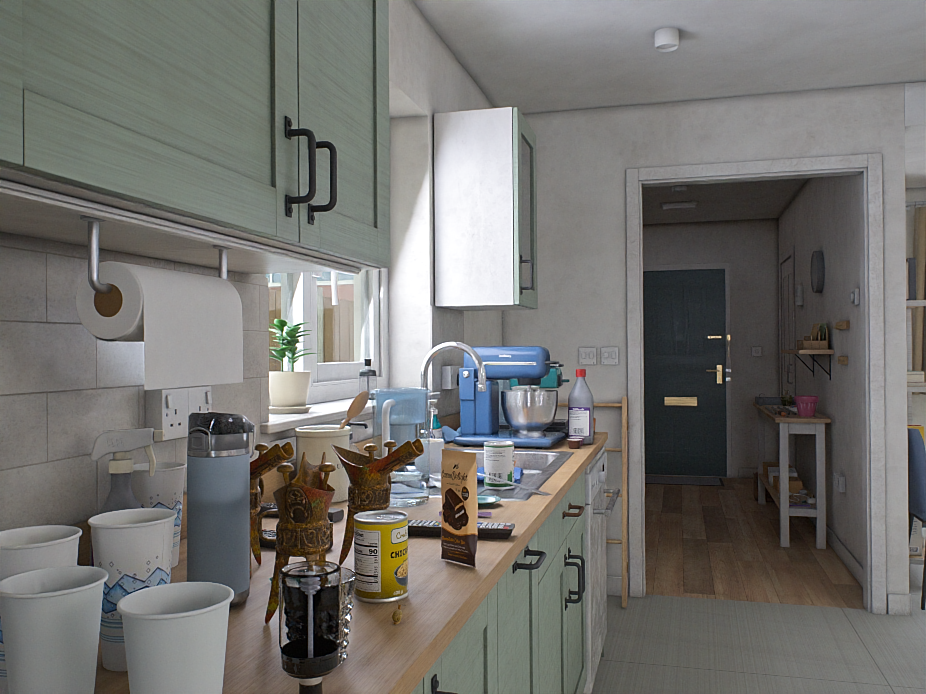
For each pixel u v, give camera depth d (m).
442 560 1.272
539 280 4.084
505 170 2.899
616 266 3.986
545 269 4.076
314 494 0.942
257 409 1.709
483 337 3.725
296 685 0.800
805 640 3.352
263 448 1.216
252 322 1.692
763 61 3.371
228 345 1.149
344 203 1.397
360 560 1.068
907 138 4.637
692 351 7.650
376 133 1.534
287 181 1.179
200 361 1.082
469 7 2.817
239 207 1.049
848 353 4.424
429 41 2.947
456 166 2.945
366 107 1.500
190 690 0.621
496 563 1.251
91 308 0.984
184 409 1.400
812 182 5.552
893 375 3.669
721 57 3.321
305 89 1.238
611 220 3.993
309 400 2.321
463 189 2.938
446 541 1.259
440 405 3.020
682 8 2.839
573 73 3.500
